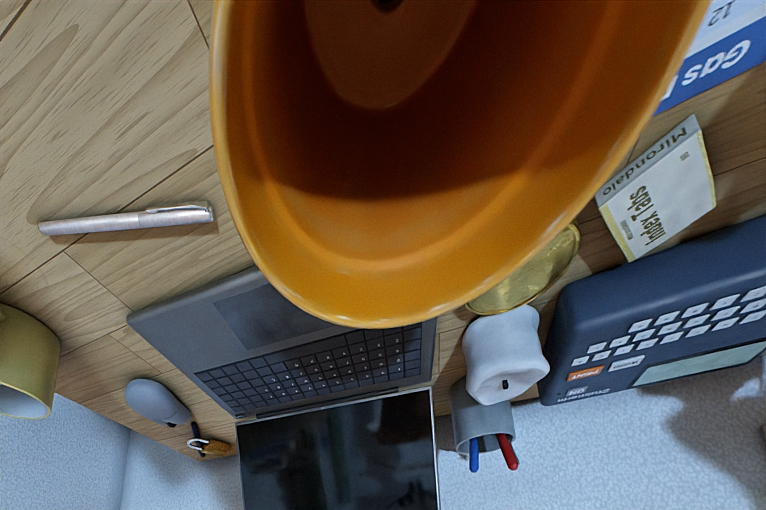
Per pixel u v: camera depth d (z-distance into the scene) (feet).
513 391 1.099
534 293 0.918
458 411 1.367
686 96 0.565
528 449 1.533
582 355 0.980
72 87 0.557
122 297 0.976
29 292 0.959
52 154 0.645
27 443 2.126
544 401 1.257
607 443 1.410
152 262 0.867
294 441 1.545
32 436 2.157
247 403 1.490
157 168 0.667
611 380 1.106
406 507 1.395
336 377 1.298
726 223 0.773
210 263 0.870
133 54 0.521
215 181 0.689
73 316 1.048
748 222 0.751
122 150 0.639
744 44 0.510
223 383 1.335
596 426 1.439
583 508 1.398
